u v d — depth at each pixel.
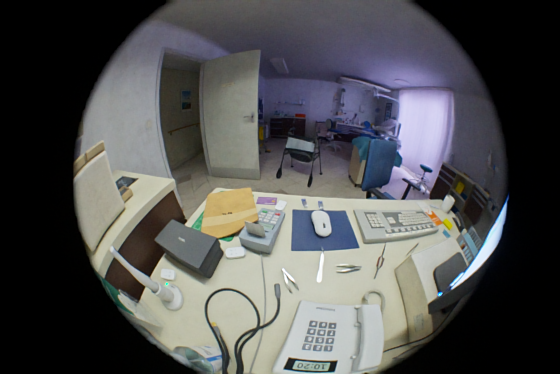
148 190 0.297
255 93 1.559
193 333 0.084
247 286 0.251
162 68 1.205
